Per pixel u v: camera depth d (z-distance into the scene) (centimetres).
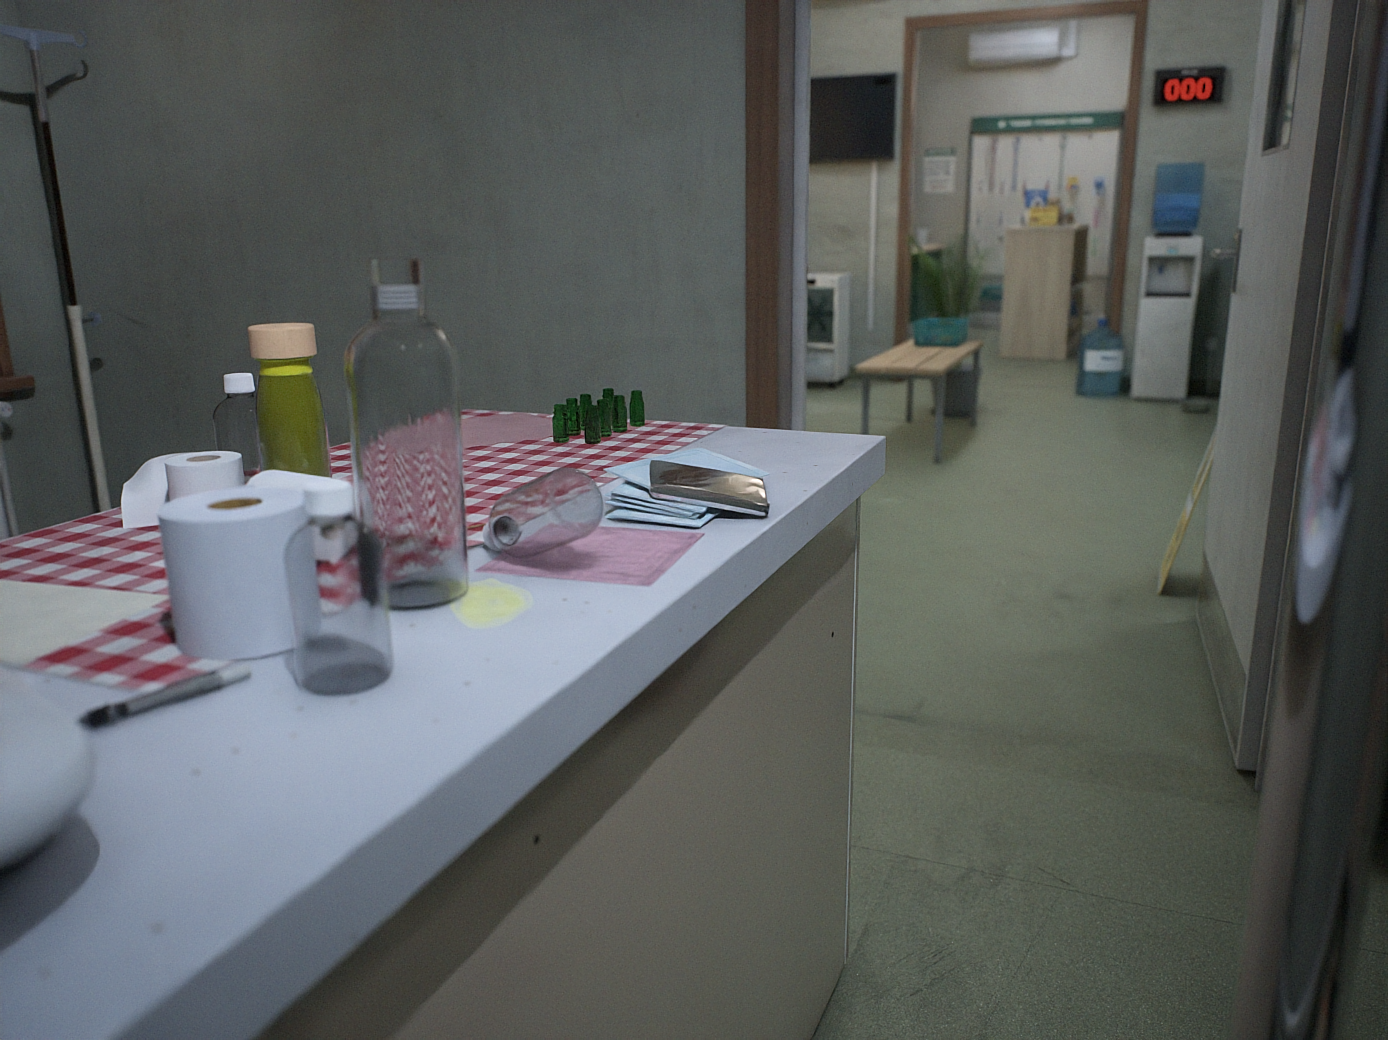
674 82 228.4
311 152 266.6
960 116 1115.8
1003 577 361.4
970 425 614.9
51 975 46.1
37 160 299.6
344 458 144.3
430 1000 68.4
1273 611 223.9
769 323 232.1
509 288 255.1
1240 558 250.0
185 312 294.3
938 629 317.4
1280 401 216.0
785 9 218.9
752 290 231.8
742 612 115.1
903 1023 163.7
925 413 655.3
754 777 123.8
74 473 318.4
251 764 63.8
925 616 327.7
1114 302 709.1
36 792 46.9
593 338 250.0
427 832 61.0
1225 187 670.7
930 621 323.6
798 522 119.7
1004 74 1090.9
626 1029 96.9
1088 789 228.8
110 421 315.0
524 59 239.8
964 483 486.3
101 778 62.4
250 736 67.2
